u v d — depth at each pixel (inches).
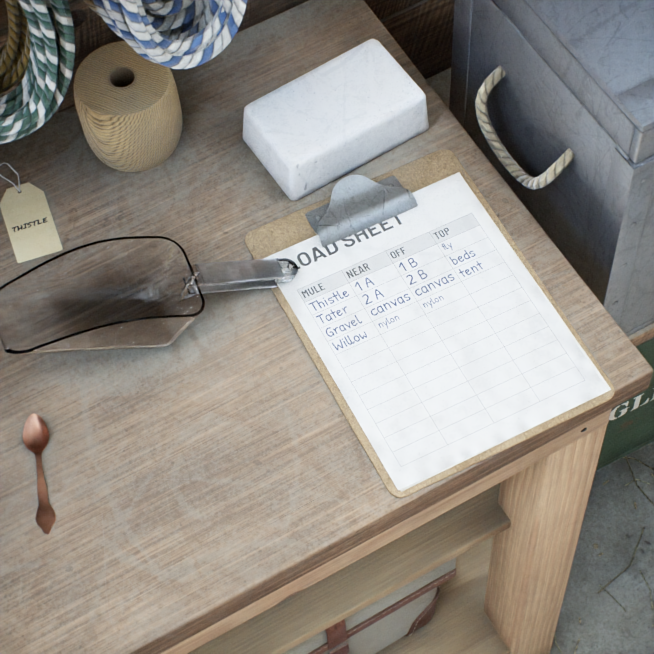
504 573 74.80
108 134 60.60
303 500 55.27
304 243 60.55
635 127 55.04
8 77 53.87
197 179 62.44
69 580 54.06
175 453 56.37
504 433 56.16
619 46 56.16
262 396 57.42
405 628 79.78
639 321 67.68
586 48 56.17
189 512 55.19
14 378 58.14
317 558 54.75
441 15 72.96
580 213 62.16
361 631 75.78
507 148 65.57
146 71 60.75
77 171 62.83
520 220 60.95
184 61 53.26
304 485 55.57
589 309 58.82
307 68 65.10
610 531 88.18
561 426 57.02
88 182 62.54
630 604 86.00
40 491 55.65
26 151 63.41
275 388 57.57
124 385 57.84
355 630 73.94
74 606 53.58
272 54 65.54
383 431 56.36
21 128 52.54
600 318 58.61
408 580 68.86
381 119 61.05
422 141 63.02
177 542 54.63
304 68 65.11
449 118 63.56
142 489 55.70
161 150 62.09
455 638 81.04
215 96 64.52
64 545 54.72
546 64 58.78
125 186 62.38
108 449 56.54
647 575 86.81
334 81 61.96
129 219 61.57
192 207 61.77
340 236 60.44
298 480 55.67
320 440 56.44
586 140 58.69
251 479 55.75
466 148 62.77
